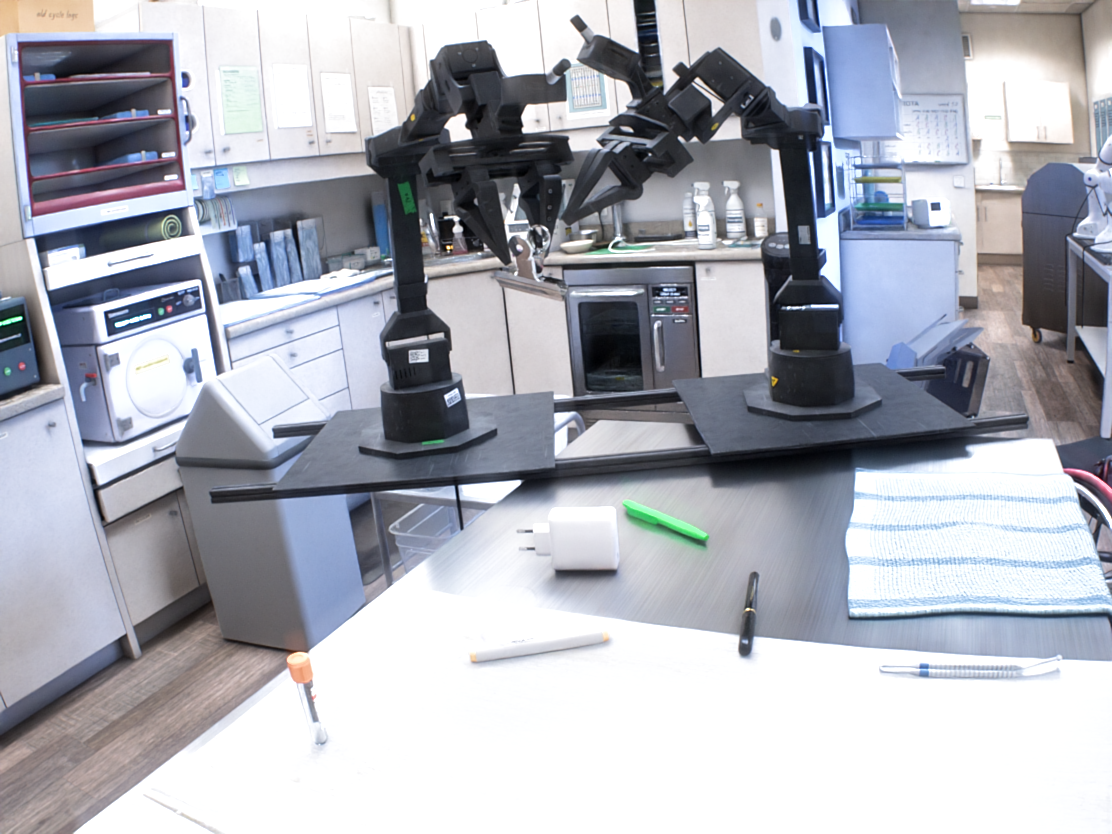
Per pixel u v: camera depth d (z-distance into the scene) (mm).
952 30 5806
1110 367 3224
